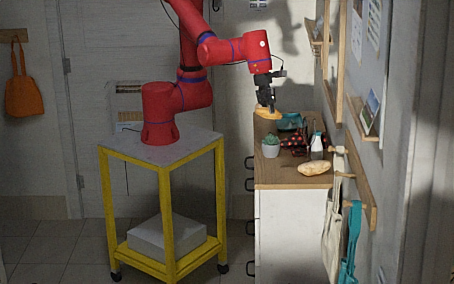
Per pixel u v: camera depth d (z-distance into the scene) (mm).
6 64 4001
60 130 4147
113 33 3913
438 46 1444
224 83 4004
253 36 2678
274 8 3835
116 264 3694
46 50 3962
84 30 3910
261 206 2804
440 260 1658
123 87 4095
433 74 1469
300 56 3942
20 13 3876
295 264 2912
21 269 3873
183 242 3551
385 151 1883
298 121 3368
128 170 4260
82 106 4097
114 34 3915
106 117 4122
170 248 3335
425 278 1665
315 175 2815
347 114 2622
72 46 3949
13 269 3874
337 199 2538
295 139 3096
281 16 3852
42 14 3877
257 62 2687
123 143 3394
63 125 4134
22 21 3895
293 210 2808
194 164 4233
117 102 4082
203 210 4361
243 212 4344
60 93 4052
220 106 4062
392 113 1783
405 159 1581
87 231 4260
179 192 4313
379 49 1889
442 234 1628
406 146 1570
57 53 3953
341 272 2243
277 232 2851
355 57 2326
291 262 2909
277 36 3899
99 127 4149
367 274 2188
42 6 3858
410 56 1516
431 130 1521
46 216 4391
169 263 3367
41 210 4375
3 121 4148
